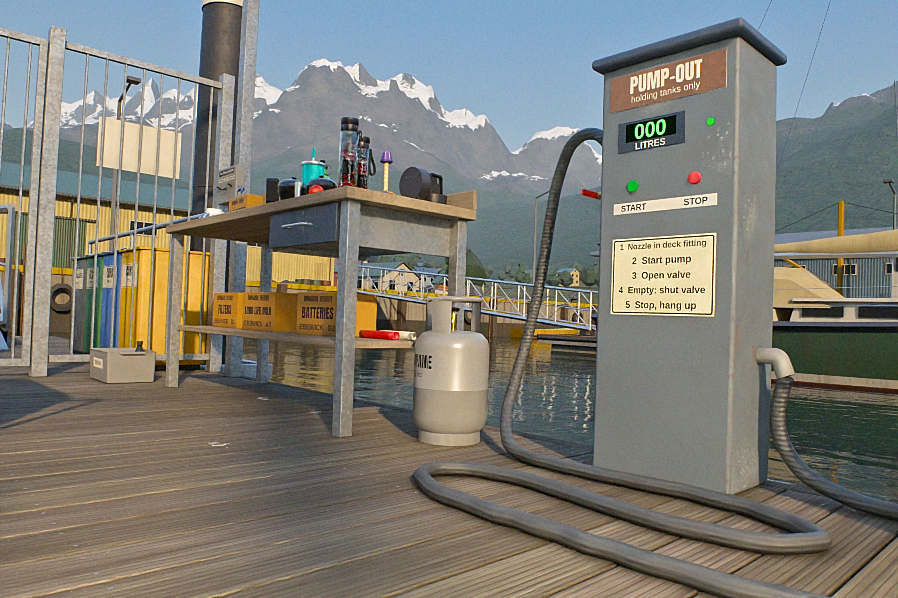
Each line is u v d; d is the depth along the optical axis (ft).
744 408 5.308
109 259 15.074
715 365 5.245
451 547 3.875
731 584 3.180
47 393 9.669
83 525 3.992
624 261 5.897
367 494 4.962
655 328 5.651
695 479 5.326
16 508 4.213
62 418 7.629
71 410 8.260
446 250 8.490
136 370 11.507
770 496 5.286
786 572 3.603
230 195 12.983
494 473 5.468
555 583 3.390
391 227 7.867
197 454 6.072
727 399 5.161
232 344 13.144
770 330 5.673
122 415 8.035
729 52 5.248
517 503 4.860
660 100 5.688
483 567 3.582
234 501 4.633
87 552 3.533
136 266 13.585
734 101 5.208
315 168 8.612
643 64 5.831
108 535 3.815
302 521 4.255
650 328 5.687
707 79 5.374
